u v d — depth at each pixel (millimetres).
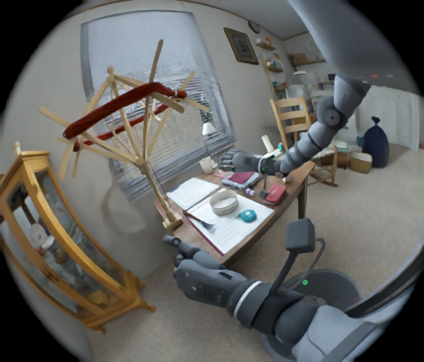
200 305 603
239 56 1016
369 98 1117
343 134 1660
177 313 566
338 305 230
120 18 296
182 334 434
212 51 874
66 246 294
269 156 700
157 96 218
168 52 643
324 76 1618
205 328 463
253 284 130
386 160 774
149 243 864
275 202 430
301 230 95
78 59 296
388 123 976
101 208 634
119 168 735
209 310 566
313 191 1136
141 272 835
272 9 713
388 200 563
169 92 285
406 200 382
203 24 725
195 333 439
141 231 818
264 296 106
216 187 666
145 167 379
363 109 1354
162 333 434
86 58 324
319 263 584
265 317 93
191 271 158
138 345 325
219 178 753
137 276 814
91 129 526
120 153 315
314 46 1315
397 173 645
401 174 585
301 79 2019
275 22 1046
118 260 716
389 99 712
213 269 160
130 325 459
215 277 148
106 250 660
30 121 198
